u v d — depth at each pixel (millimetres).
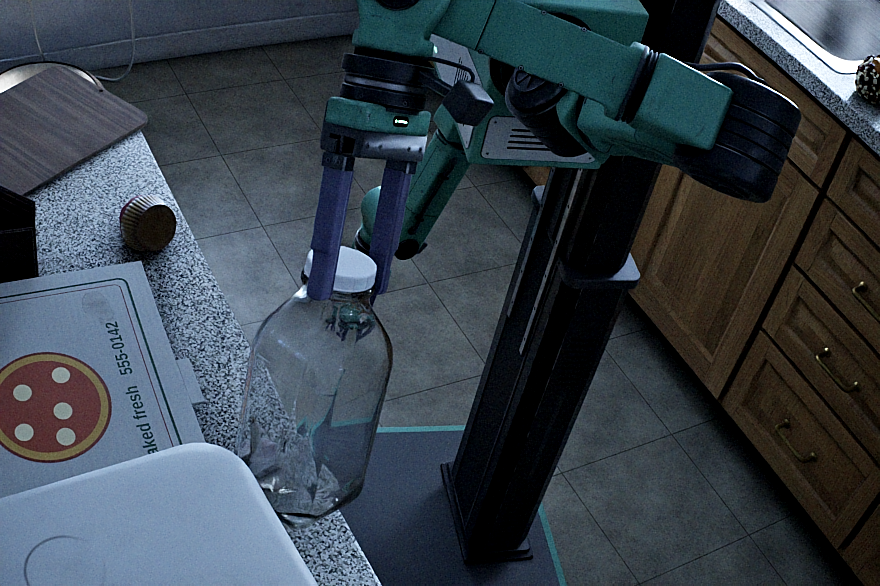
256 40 3349
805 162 2042
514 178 3092
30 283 1151
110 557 657
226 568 669
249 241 2708
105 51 3108
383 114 810
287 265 2670
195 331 1207
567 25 849
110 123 1440
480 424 1800
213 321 1223
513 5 851
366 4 796
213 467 723
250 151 2971
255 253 2681
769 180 864
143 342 1122
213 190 2825
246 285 2596
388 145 827
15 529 656
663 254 2489
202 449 733
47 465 988
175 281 1257
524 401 1616
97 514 678
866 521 2094
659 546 2251
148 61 3210
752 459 2476
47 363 1076
